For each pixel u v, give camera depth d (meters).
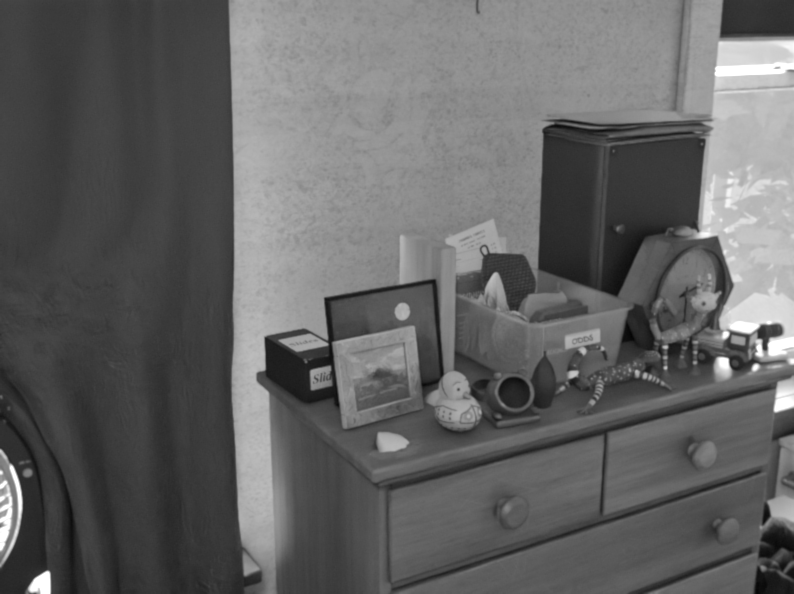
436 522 1.338
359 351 1.365
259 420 1.795
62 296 1.486
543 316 1.571
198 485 1.659
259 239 1.706
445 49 1.797
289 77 1.660
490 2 1.820
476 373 1.578
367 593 1.366
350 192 1.772
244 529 1.836
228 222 1.567
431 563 1.352
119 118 1.476
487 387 1.388
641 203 1.656
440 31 1.783
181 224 1.550
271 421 1.617
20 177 1.392
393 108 1.774
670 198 1.684
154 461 1.595
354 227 1.794
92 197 1.482
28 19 1.341
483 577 1.408
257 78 1.633
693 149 1.680
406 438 1.337
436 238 1.890
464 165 1.881
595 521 1.510
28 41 1.348
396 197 1.823
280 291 1.751
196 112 1.519
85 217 1.485
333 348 1.352
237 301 1.714
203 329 1.597
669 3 2.035
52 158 1.422
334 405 1.449
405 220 1.845
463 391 1.337
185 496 1.664
